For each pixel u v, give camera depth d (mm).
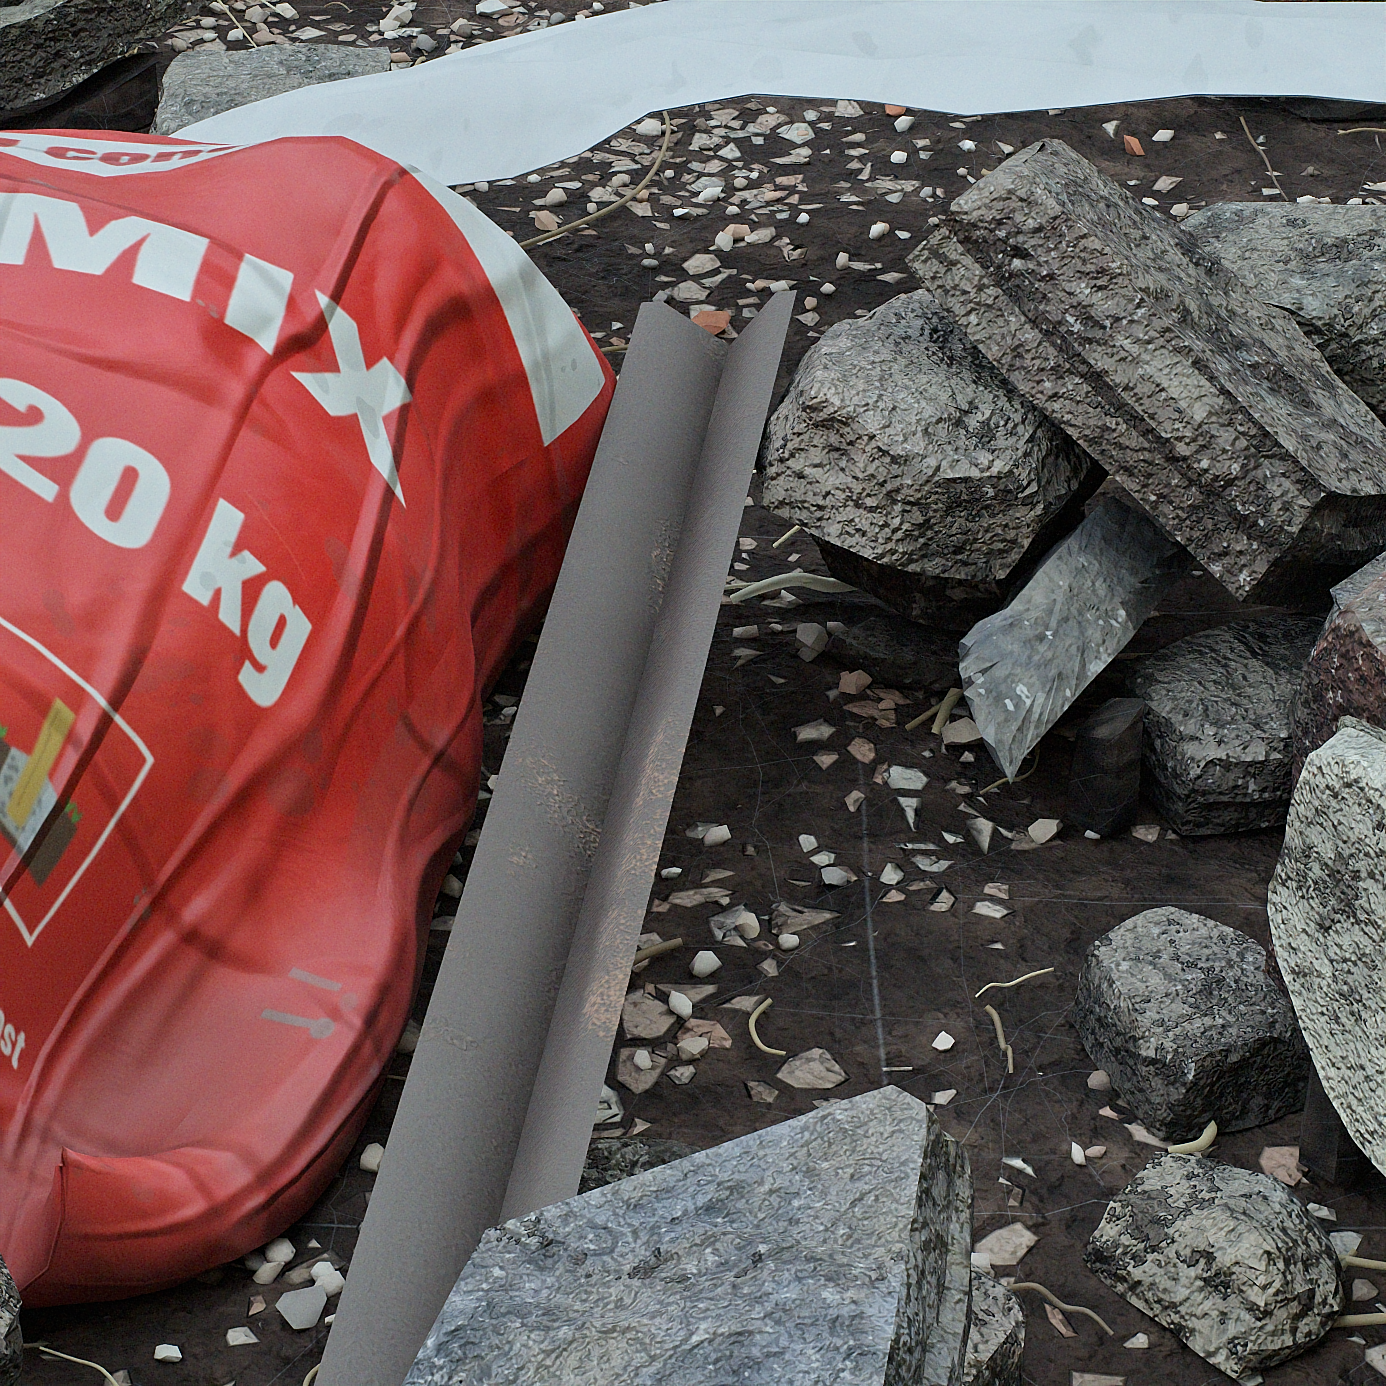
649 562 876
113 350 779
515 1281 592
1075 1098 791
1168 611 974
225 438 778
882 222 1182
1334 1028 701
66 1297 716
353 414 815
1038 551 898
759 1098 791
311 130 1089
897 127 1246
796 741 911
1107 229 900
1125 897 858
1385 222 975
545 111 1075
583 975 756
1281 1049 779
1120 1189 766
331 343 819
